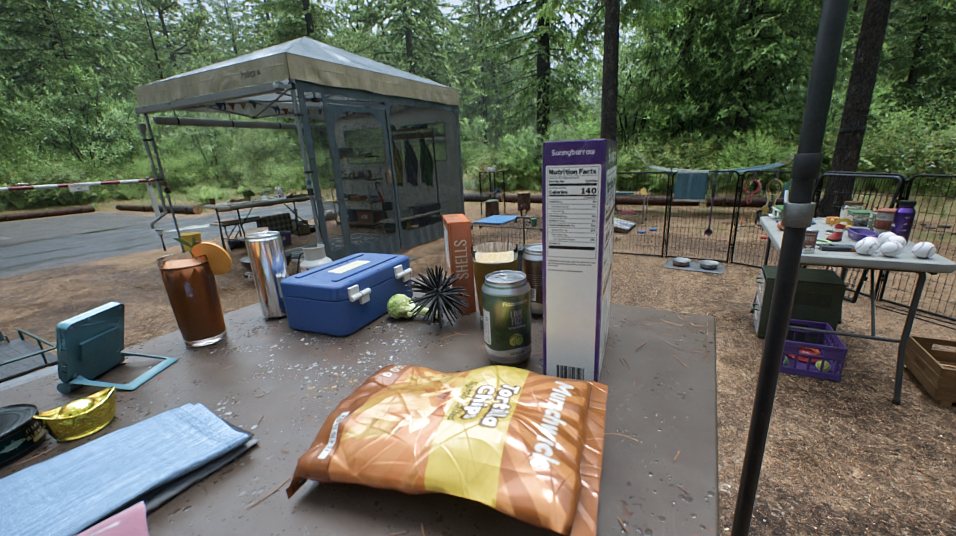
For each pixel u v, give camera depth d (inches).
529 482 11.07
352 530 12.25
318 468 12.90
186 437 15.96
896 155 325.73
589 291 17.12
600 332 18.06
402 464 12.24
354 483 12.69
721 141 422.81
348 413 14.15
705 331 24.43
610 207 19.02
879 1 228.31
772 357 29.35
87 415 17.03
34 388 21.11
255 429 17.11
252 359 23.27
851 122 248.00
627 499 12.94
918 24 382.22
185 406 18.01
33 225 396.67
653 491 13.20
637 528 11.94
